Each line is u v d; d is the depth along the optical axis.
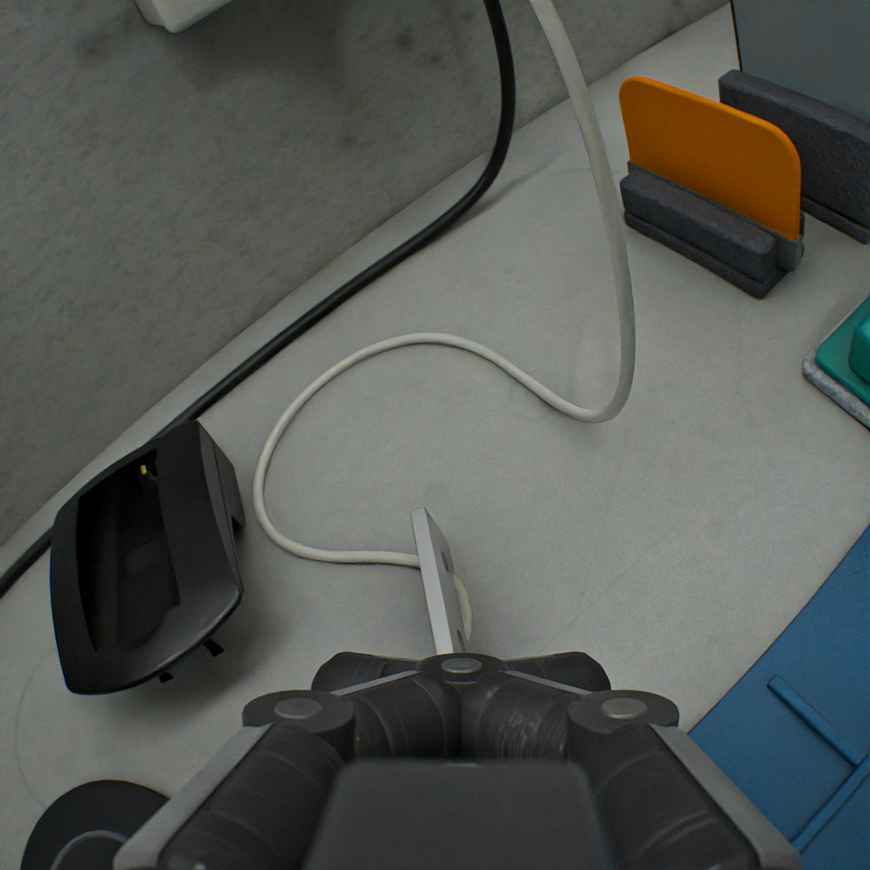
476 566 0.217
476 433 0.246
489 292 0.282
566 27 0.327
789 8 0.199
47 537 0.279
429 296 0.292
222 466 0.258
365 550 0.233
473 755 0.113
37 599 0.268
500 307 0.276
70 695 0.235
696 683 0.175
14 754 0.226
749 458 0.207
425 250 0.310
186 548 0.213
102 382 0.292
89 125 0.227
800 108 0.219
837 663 0.161
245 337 0.316
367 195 0.322
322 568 0.234
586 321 0.258
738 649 0.176
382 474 0.248
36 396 0.274
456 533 0.226
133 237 0.265
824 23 0.191
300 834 0.075
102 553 0.241
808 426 0.205
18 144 0.214
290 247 0.314
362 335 0.291
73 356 0.276
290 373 0.292
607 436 0.228
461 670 0.123
